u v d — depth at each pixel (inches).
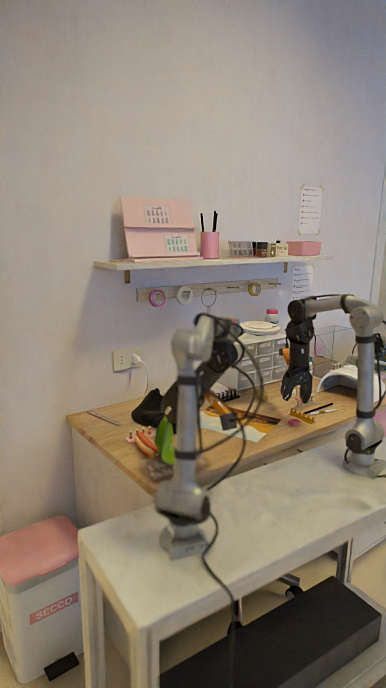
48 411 63.14
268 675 49.20
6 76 51.76
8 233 55.27
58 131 56.26
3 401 59.16
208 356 38.22
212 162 70.66
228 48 68.14
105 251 63.19
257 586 38.75
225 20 66.86
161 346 72.20
